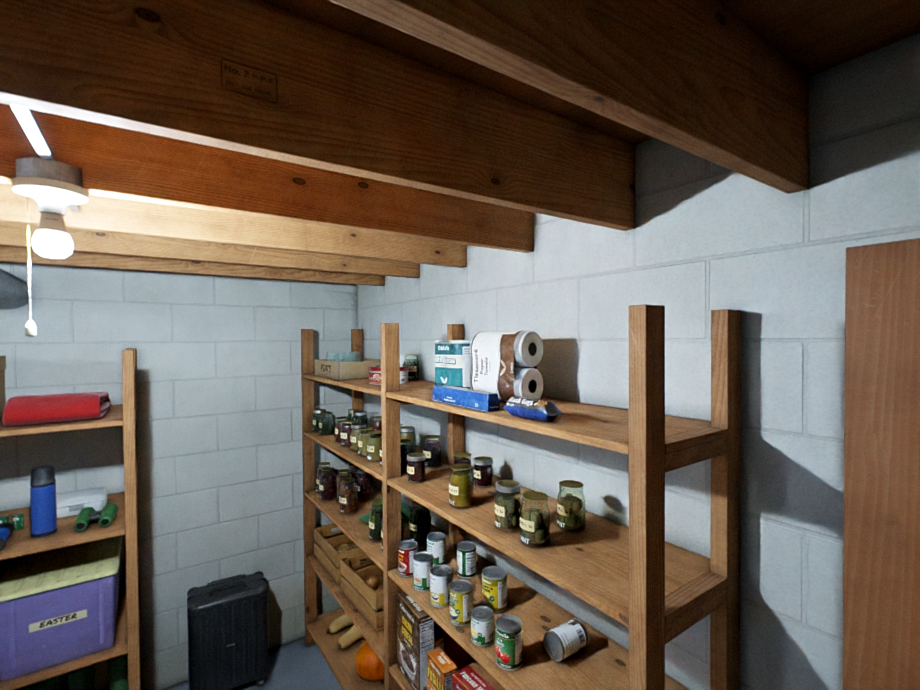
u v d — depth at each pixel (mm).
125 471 1817
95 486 2224
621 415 1207
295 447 2765
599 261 1390
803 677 973
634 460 868
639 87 613
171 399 2399
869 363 791
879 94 858
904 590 759
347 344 2945
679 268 1183
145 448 2337
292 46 749
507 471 1760
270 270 2269
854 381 808
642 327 850
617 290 1339
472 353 1515
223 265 2149
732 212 1075
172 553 2409
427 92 895
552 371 1558
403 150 867
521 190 1039
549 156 1088
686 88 680
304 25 759
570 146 1130
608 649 1320
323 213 1190
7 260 1731
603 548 1179
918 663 747
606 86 574
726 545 1031
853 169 891
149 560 2351
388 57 847
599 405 1385
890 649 774
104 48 610
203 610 2245
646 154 1255
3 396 1905
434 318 2184
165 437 2386
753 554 1049
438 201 1390
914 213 822
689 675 1179
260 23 720
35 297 2093
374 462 2011
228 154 1062
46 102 580
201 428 2479
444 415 2125
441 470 1882
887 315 771
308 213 1168
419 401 1549
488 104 982
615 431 1005
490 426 1843
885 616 779
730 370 1030
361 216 1250
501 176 1005
